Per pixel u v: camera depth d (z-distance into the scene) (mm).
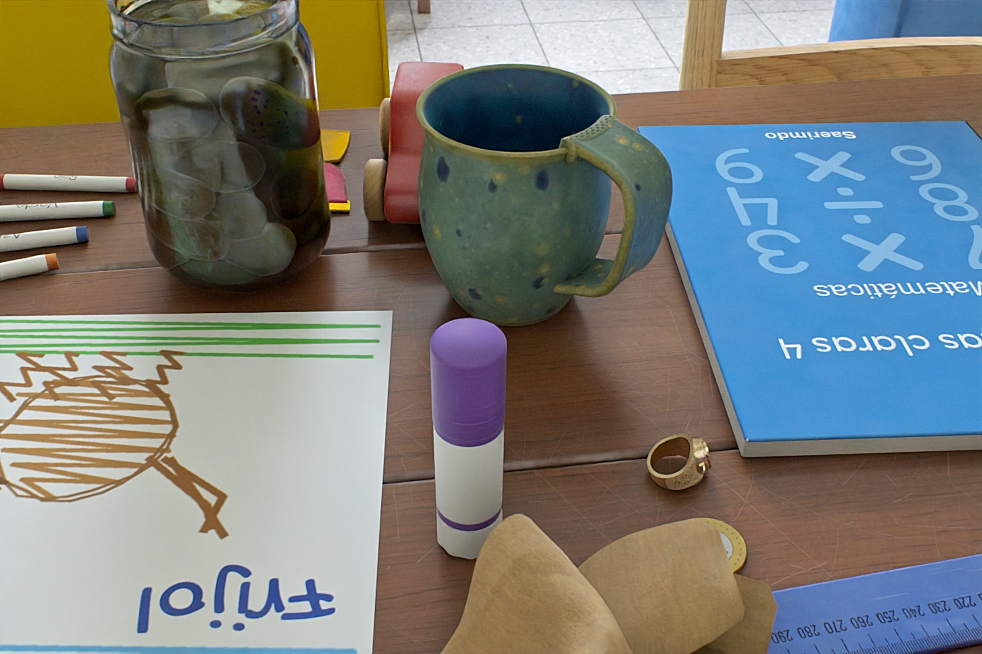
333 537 393
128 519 399
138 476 416
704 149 609
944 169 593
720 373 456
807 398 441
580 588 289
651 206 426
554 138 500
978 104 682
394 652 354
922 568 381
